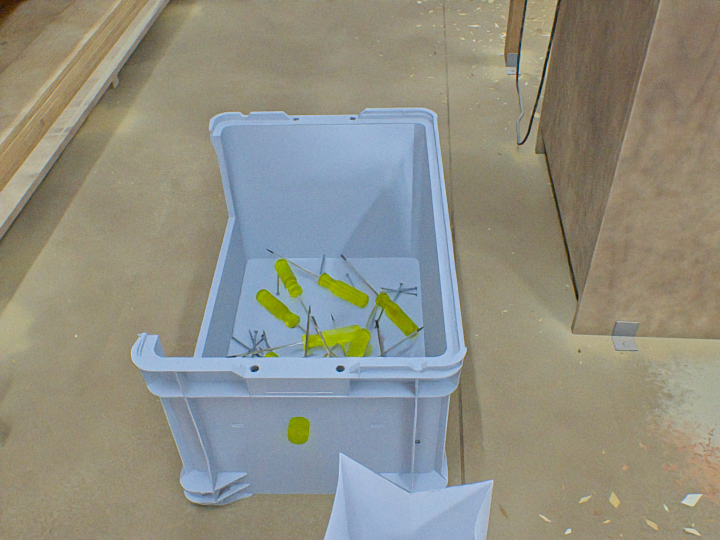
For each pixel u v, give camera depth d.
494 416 1.150
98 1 1.915
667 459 1.081
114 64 1.793
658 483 1.052
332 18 2.367
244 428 0.936
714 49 0.903
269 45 2.222
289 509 1.037
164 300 1.373
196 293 1.386
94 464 1.102
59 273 1.440
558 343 1.263
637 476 1.061
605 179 1.091
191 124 1.871
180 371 0.809
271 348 1.230
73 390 1.213
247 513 1.034
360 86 2.003
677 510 1.018
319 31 2.292
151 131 1.850
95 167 1.730
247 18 2.386
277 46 2.215
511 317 1.314
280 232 1.396
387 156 1.275
